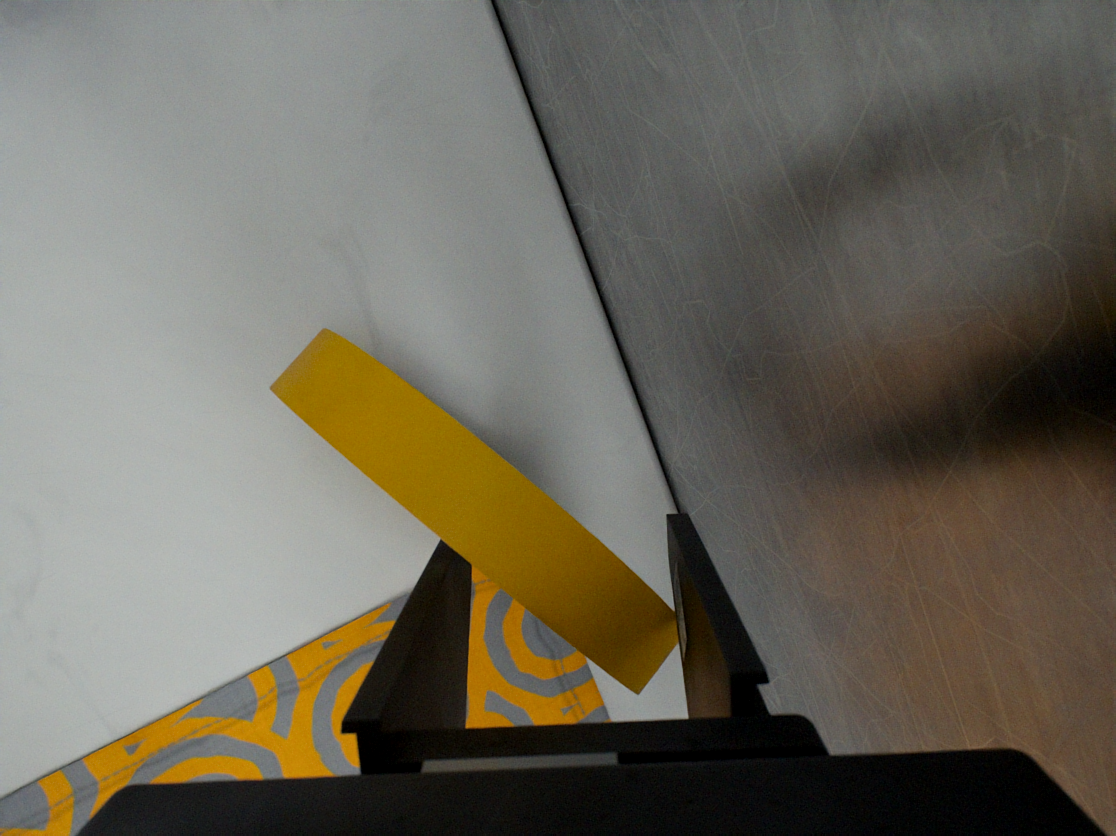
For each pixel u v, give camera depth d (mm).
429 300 244
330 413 153
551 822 78
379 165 236
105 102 212
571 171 246
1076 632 142
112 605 222
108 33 211
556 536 145
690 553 147
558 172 254
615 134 213
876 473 174
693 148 184
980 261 128
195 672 230
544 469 260
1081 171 108
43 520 215
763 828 75
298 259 231
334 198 232
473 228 246
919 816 75
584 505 266
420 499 143
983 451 144
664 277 221
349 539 242
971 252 129
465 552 142
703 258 200
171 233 219
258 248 227
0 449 210
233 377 227
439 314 245
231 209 224
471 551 142
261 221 227
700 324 214
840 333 166
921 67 123
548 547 145
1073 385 123
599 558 148
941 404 149
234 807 84
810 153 152
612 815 79
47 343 212
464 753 98
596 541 147
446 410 248
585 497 266
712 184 184
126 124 214
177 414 223
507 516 143
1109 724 144
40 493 214
